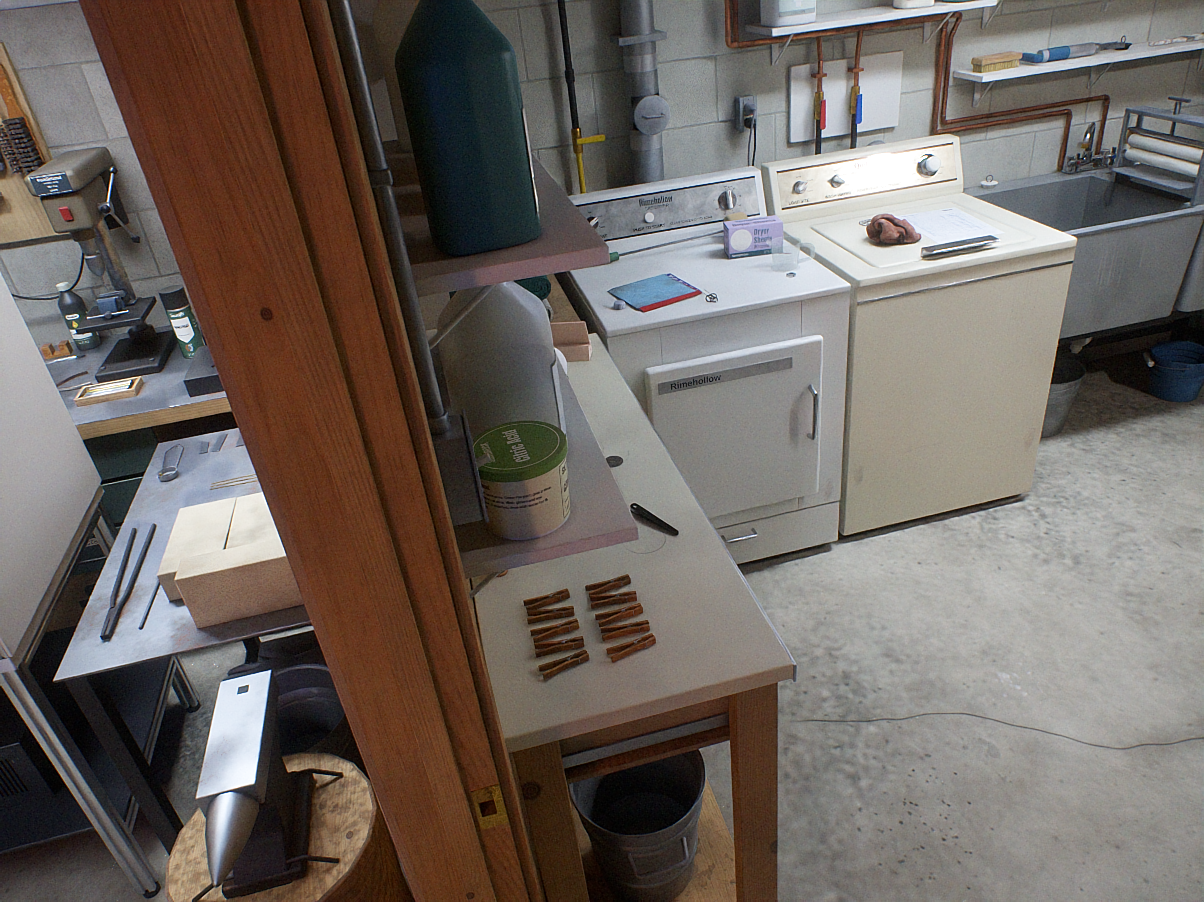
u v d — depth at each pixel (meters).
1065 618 2.431
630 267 2.600
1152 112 2.819
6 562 1.615
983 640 2.391
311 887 1.322
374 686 0.872
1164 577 2.533
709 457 2.442
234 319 0.661
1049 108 3.092
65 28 2.291
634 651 1.234
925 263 2.389
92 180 2.296
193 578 1.476
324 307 0.673
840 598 2.592
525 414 1.086
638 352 2.263
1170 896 1.745
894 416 2.599
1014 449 2.784
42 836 1.863
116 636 1.532
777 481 2.544
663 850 1.491
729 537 2.650
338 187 0.633
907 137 3.015
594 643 1.257
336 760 1.528
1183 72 3.150
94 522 2.050
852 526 2.778
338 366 0.688
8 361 1.781
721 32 2.696
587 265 0.834
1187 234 2.739
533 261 0.819
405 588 0.818
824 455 2.582
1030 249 2.420
